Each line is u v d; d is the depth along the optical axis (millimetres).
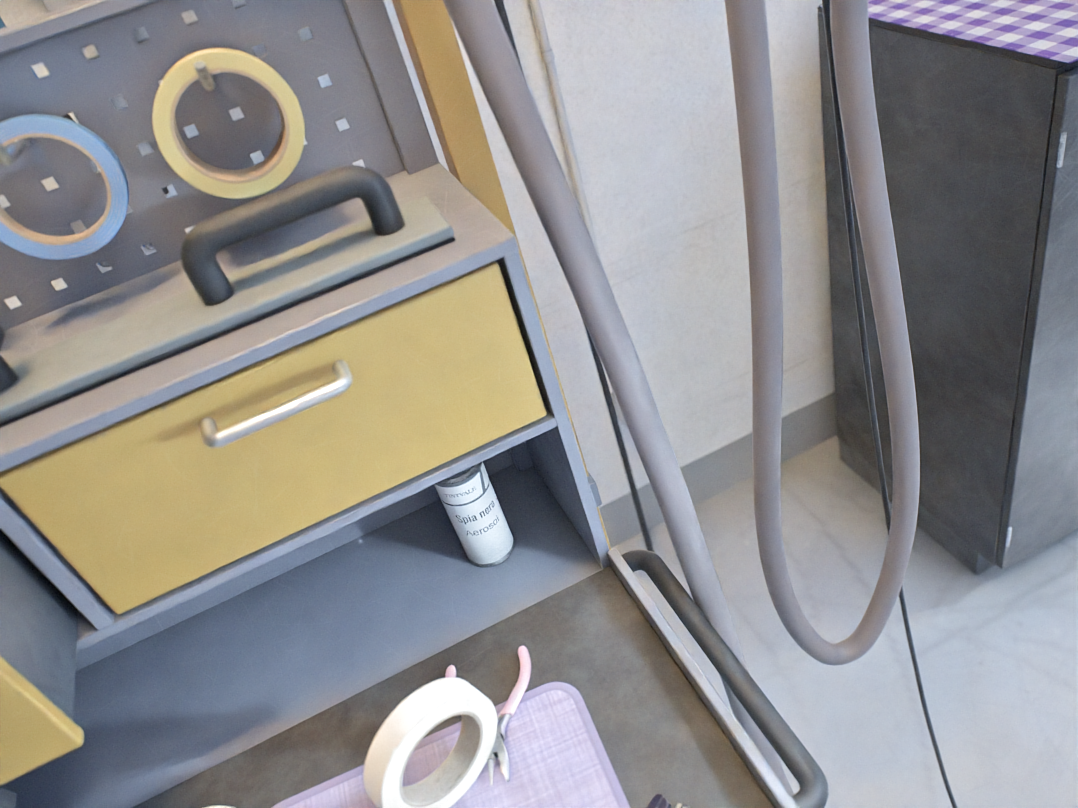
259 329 609
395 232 645
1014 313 1386
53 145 656
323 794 728
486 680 782
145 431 594
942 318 1559
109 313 692
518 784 693
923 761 1571
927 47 1309
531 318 668
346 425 654
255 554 687
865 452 2038
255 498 656
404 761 632
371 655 844
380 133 746
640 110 1558
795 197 1798
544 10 1400
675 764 679
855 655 1246
